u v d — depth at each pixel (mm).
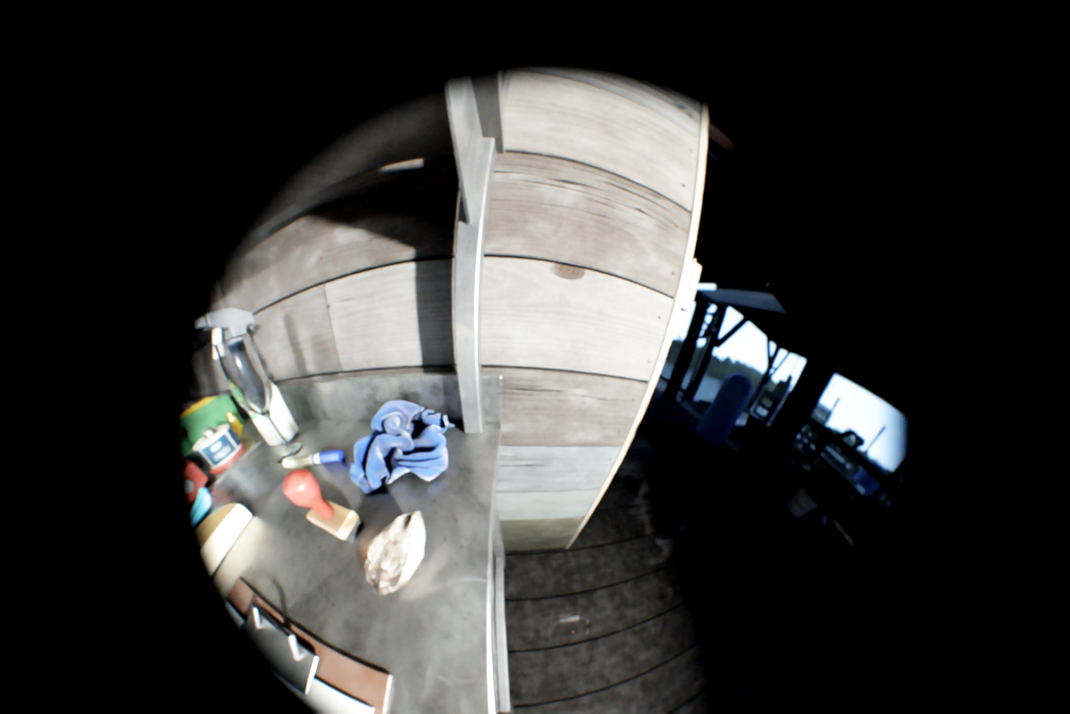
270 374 189
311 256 112
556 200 158
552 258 215
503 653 355
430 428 228
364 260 157
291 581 57
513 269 220
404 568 101
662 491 1320
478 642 83
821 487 571
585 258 217
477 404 261
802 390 653
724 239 770
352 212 101
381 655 53
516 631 545
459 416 306
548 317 270
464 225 126
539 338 290
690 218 161
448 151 70
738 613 477
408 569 104
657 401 3045
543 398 358
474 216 121
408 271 190
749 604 495
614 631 551
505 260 210
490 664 72
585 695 316
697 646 409
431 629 83
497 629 421
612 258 217
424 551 135
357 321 211
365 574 98
